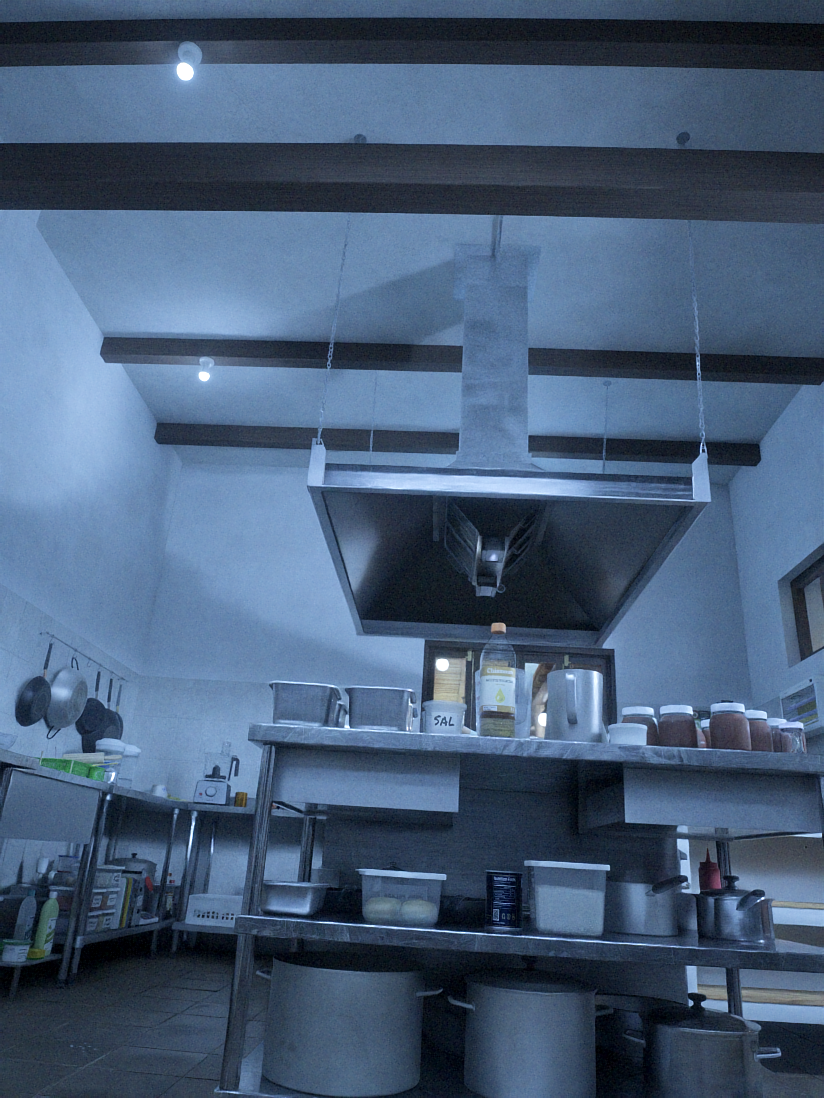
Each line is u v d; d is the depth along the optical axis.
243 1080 1.504
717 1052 1.482
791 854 3.105
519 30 2.894
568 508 3.415
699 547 6.056
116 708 5.287
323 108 3.345
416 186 2.258
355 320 4.666
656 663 5.710
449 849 2.269
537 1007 1.517
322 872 2.119
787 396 5.088
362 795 1.692
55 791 3.231
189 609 6.021
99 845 3.678
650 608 5.878
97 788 3.594
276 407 5.630
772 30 2.847
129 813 5.434
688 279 4.160
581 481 2.658
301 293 4.471
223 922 4.607
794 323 4.424
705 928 1.760
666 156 2.252
